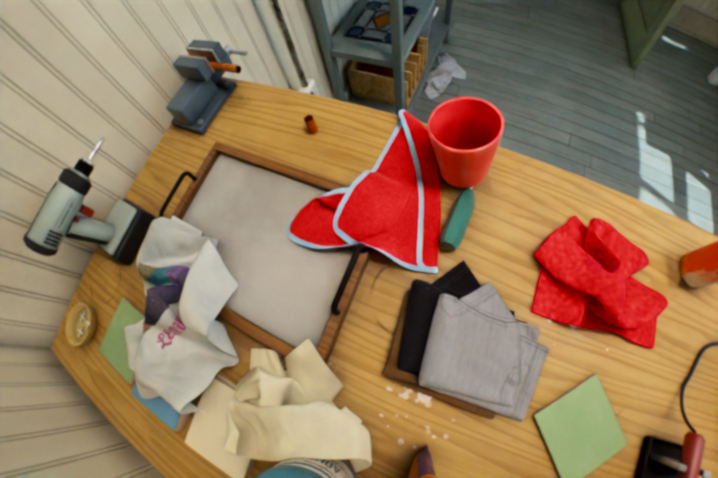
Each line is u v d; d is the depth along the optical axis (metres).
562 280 0.369
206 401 0.363
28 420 0.284
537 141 1.448
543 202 0.435
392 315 0.403
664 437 0.289
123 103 0.512
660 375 0.320
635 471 0.281
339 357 0.390
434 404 0.355
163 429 0.370
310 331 0.395
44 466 0.244
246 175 0.500
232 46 0.735
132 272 0.473
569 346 0.357
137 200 0.531
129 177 0.581
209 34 0.650
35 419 0.295
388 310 0.406
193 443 0.342
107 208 0.548
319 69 1.193
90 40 0.404
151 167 0.558
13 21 0.280
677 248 0.378
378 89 1.385
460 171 0.400
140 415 0.379
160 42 0.539
